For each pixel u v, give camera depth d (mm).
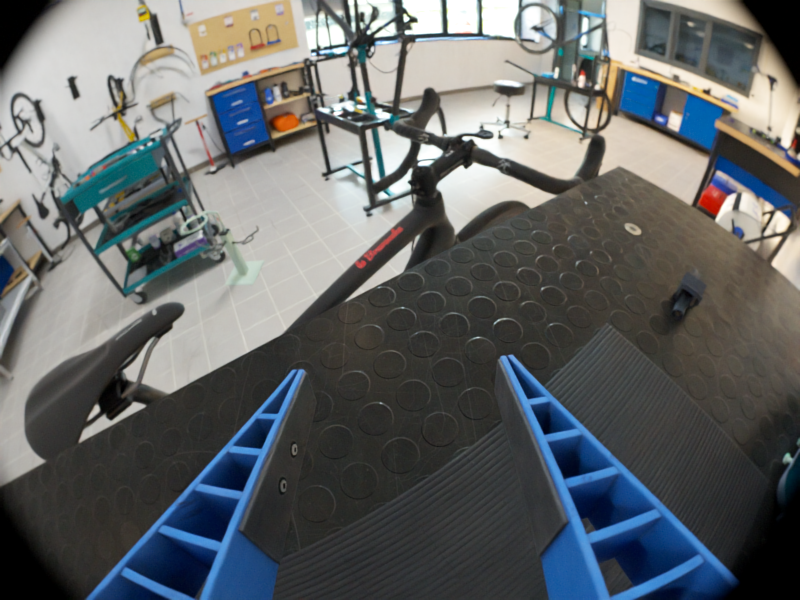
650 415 170
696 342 205
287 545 144
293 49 2939
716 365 184
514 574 121
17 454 830
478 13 4089
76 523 126
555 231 326
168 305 292
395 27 3709
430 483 165
